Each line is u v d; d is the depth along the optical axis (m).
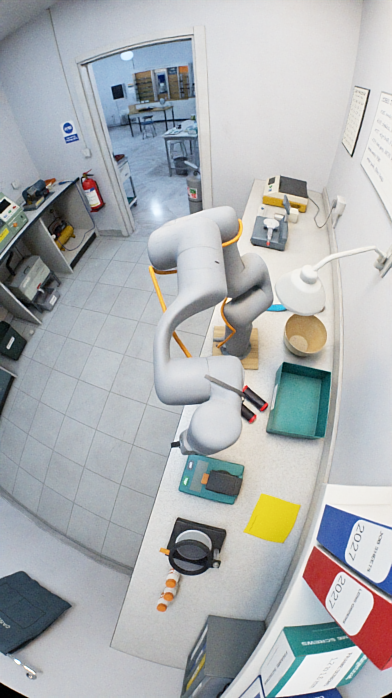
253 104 1.068
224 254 0.576
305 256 1.213
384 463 0.421
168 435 1.645
